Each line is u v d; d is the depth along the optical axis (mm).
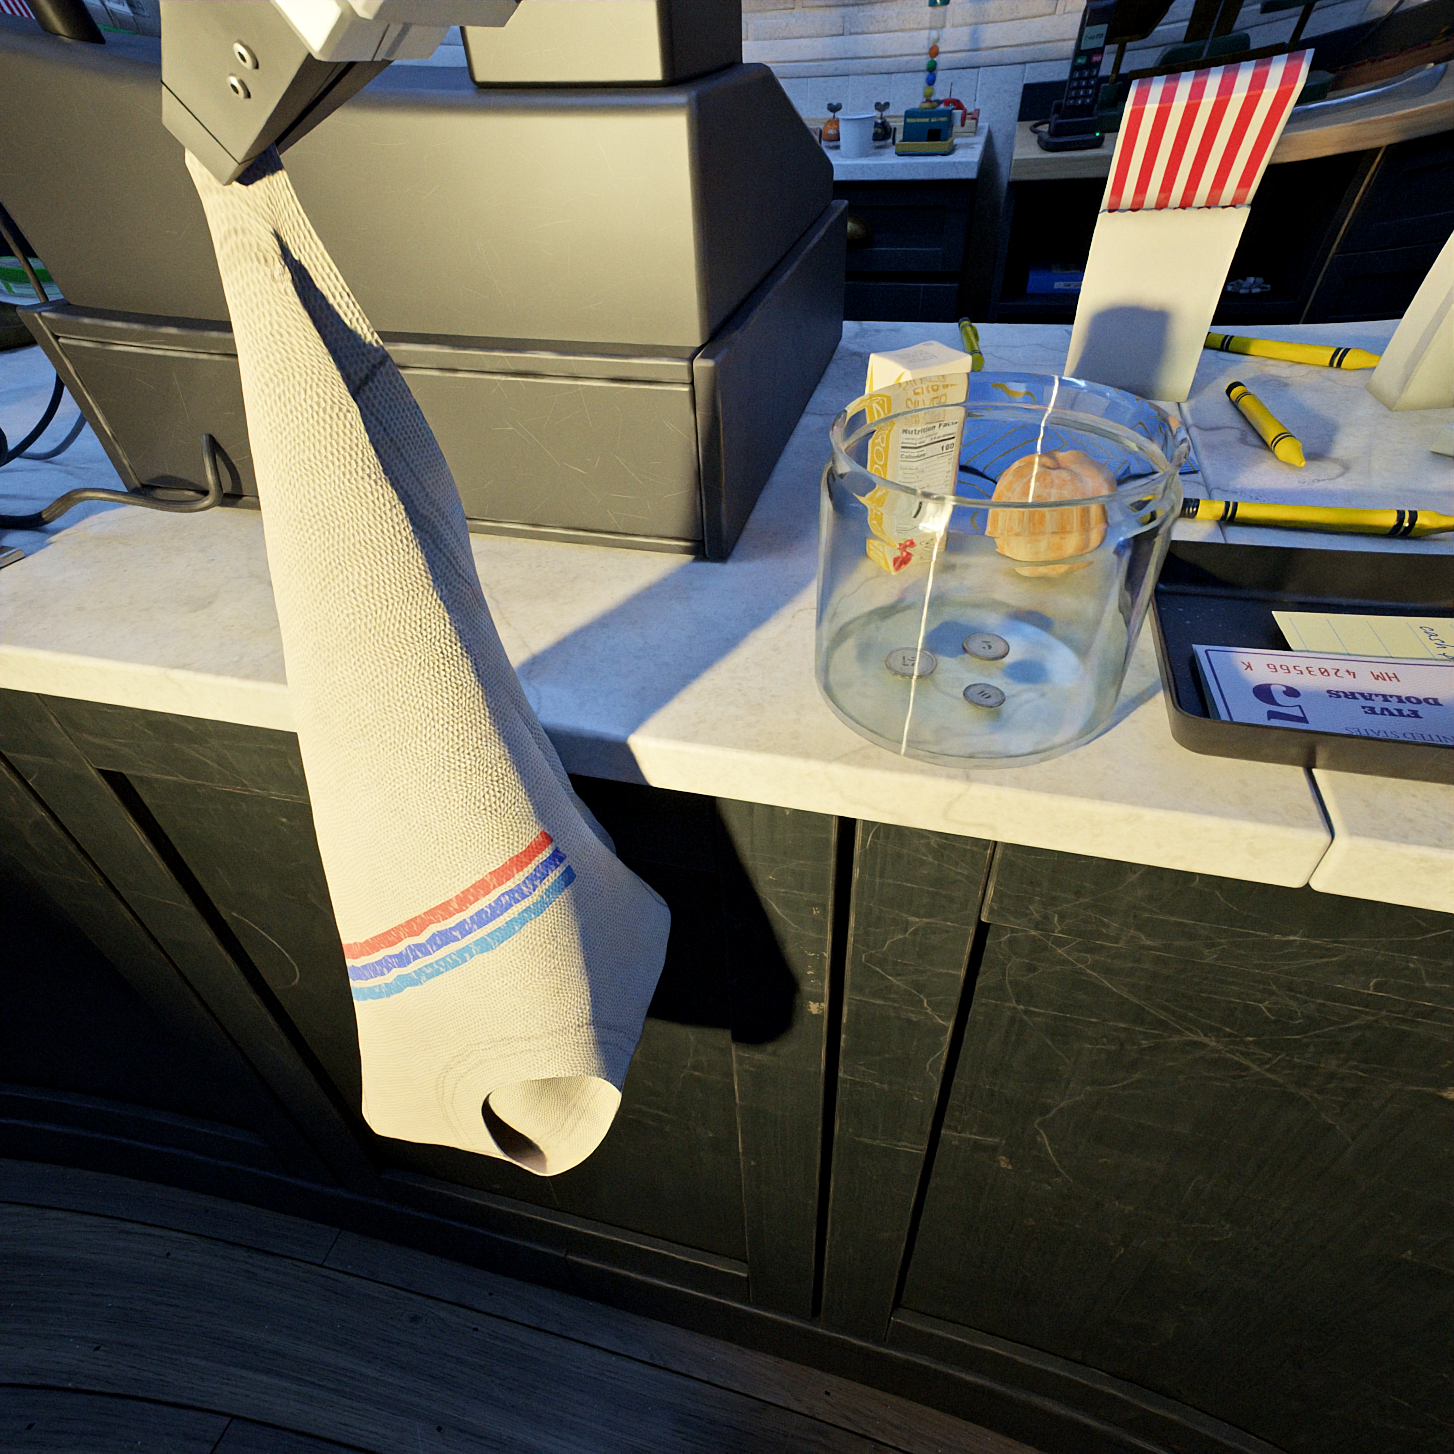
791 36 1931
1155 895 395
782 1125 634
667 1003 595
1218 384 669
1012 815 347
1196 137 546
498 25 235
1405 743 317
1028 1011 497
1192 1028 469
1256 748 337
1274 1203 555
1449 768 323
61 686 456
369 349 256
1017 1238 682
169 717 502
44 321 509
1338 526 480
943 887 428
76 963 804
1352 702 357
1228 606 430
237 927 682
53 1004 882
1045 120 1846
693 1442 925
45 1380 1023
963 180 1609
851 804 366
